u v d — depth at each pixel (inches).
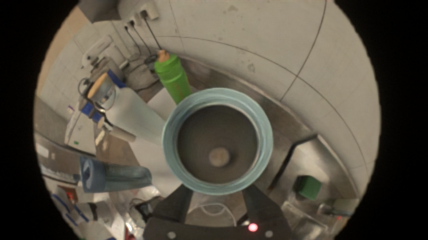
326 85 3.72
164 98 15.56
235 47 8.07
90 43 20.78
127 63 26.77
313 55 3.36
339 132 3.96
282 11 2.66
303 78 5.26
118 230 7.24
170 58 8.09
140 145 12.41
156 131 8.27
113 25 26.00
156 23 11.32
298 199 6.27
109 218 8.20
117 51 21.42
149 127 7.33
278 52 5.52
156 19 10.35
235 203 8.13
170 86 9.94
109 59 14.87
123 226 8.26
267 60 6.85
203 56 12.34
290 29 3.38
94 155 41.42
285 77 6.66
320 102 4.97
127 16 12.88
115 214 9.51
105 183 4.09
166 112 14.23
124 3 7.75
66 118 24.32
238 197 8.40
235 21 5.67
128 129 5.95
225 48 8.96
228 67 11.01
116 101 4.52
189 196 3.82
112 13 10.80
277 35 4.48
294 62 5.05
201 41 10.17
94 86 3.31
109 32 27.37
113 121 4.72
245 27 5.65
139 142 12.64
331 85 3.30
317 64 3.51
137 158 11.59
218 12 5.65
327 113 4.72
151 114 7.46
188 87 11.72
